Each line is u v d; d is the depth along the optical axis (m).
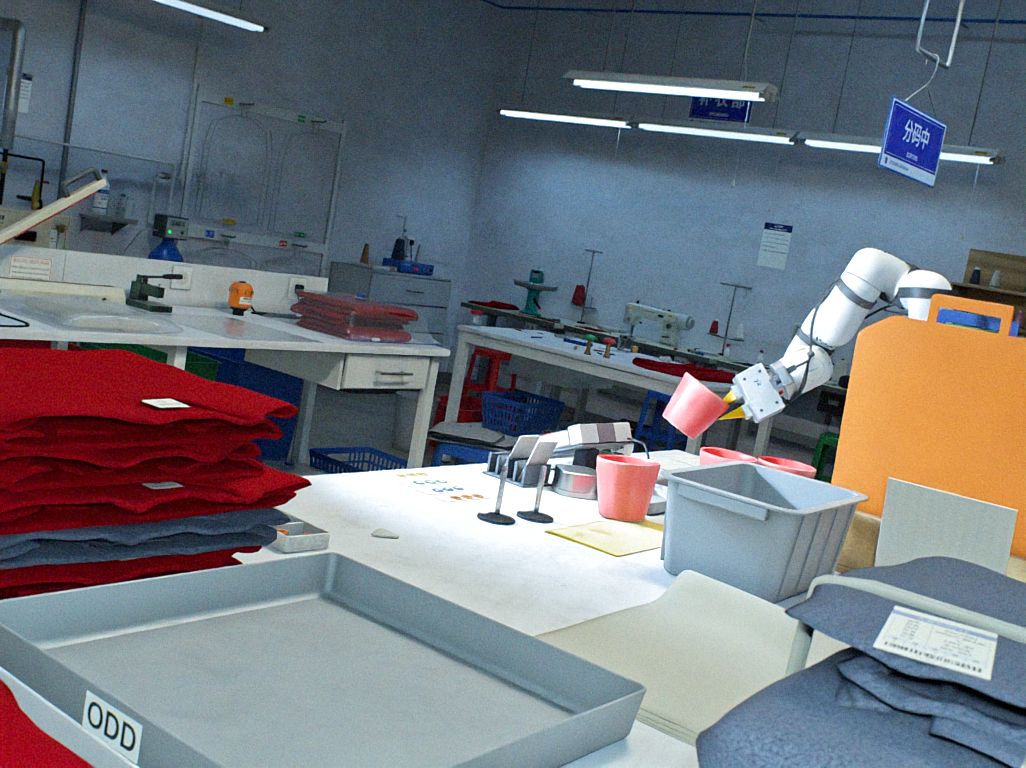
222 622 1.174
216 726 0.948
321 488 1.803
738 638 1.407
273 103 7.906
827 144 7.285
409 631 1.237
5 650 0.957
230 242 7.881
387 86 8.663
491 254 9.570
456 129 9.326
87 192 3.796
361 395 8.487
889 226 7.547
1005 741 0.595
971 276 7.134
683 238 8.474
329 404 7.879
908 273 2.225
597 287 8.930
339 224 8.594
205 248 7.738
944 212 7.333
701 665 1.291
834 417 7.767
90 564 1.170
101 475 1.169
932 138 2.366
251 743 0.930
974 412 1.731
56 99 6.732
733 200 8.230
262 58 7.759
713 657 1.325
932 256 7.377
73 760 0.702
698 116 8.400
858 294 2.231
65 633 1.059
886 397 1.808
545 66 9.243
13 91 6.245
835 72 7.775
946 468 1.764
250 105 7.743
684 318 8.103
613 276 8.842
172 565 1.208
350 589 1.297
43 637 1.042
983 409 1.722
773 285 8.040
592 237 8.961
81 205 6.993
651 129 8.149
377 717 1.018
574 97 9.071
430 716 1.039
